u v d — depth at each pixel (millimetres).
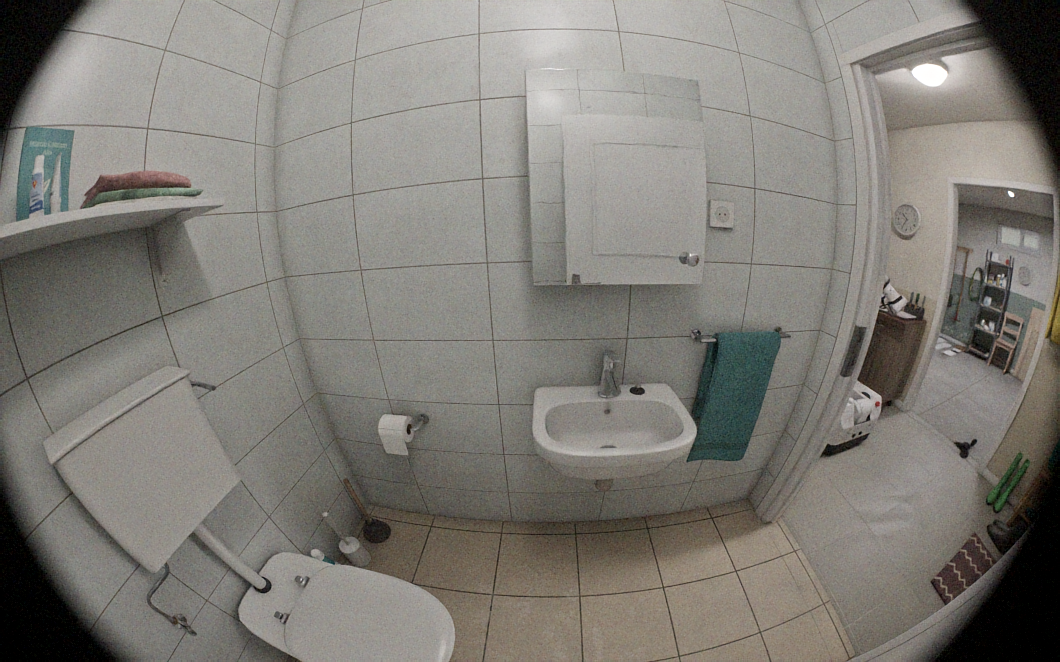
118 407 245
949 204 786
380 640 389
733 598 666
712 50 595
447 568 967
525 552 1061
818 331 861
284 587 487
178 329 486
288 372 911
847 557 592
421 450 1109
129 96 190
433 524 1203
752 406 853
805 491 1071
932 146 771
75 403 168
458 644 621
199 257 548
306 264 888
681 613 672
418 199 810
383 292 905
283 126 732
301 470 886
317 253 875
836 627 310
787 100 616
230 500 539
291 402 907
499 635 670
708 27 564
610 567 950
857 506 821
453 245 849
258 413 743
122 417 243
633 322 893
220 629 246
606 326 901
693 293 852
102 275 261
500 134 742
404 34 632
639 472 694
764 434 1018
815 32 460
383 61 666
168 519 266
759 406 855
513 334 925
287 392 893
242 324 715
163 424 339
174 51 240
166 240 398
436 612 501
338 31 615
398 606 501
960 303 1878
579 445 864
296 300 933
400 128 742
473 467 1121
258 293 784
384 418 963
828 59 482
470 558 1026
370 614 459
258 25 457
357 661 312
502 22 618
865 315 644
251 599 397
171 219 383
